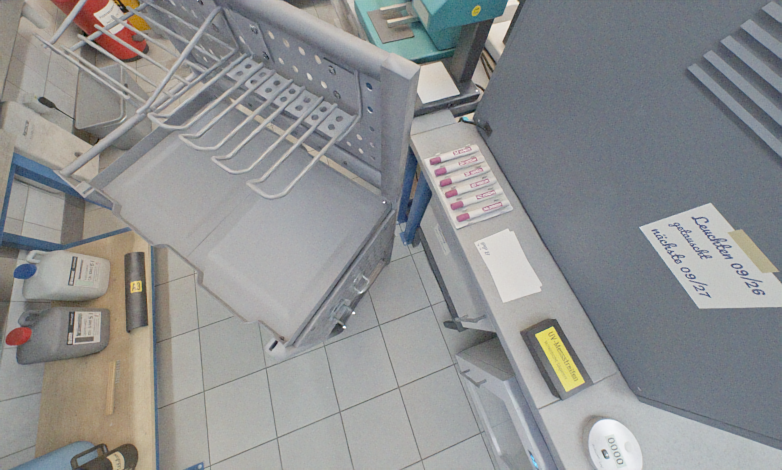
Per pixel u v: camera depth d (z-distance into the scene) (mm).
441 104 674
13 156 805
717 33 245
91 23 1682
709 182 282
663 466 431
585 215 443
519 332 502
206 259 570
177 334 1286
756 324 281
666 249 341
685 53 269
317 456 1121
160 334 1285
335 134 381
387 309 1344
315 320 536
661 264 353
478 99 717
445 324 1281
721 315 307
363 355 1265
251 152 679
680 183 306
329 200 632
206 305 1337
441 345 1287
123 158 634
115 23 471
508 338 498
